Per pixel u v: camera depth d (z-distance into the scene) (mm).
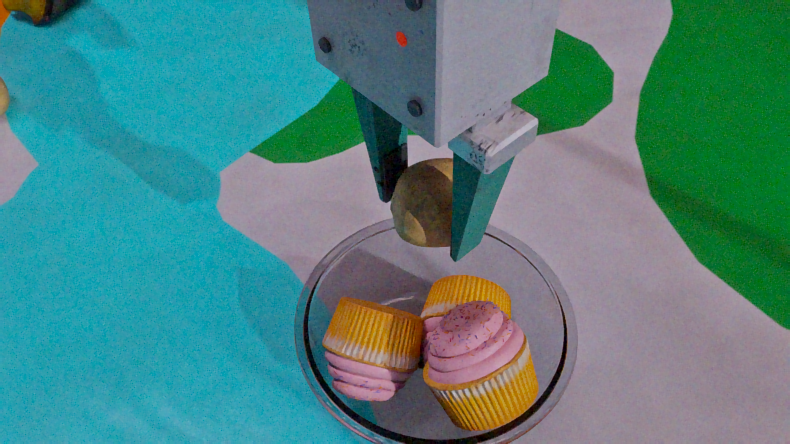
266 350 474
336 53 257
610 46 714
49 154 602
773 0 774
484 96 241
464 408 365
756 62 697
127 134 620
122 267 521
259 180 583
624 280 515
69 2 741
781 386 459
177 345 476
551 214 559
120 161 597
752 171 593
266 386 456
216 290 507
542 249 535
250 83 670
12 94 656
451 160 327
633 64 694
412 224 323
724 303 502
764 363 470
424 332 431
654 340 481
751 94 663
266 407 446
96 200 566
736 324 490
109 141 614
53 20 739
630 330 486
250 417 442
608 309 498
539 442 432
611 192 576
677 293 508
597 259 528
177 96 656
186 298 502
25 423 438
